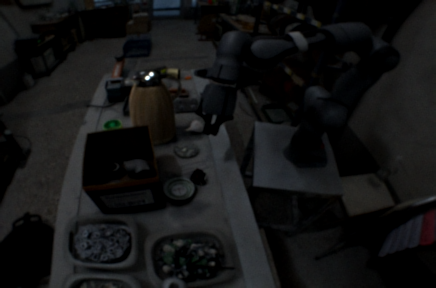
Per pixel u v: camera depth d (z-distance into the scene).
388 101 1.186
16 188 1.471
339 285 1.152
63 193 0.683
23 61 2.512
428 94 0.886
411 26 0.908
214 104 0.653
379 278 1.167
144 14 3.123
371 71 0.635
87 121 0.955
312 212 1.145
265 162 1.034
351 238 1.418
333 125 0.752
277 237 1.426
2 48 2.162
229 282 0.540
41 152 1.779
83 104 2.328
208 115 0.672
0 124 1.332
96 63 3.147
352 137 1.600
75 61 3.242
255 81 2.671
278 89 1.945
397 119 1.136
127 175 0.768
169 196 0.703
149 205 0.672
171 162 0.831
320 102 0.787
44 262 1.099
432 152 0.903
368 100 1.371
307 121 0.899
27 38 2.304
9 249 1.062
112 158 0.770
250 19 2.639
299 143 0.962
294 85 1.763
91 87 2.600
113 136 0.690
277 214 1.556
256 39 0.502
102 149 0.721
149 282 0.520
